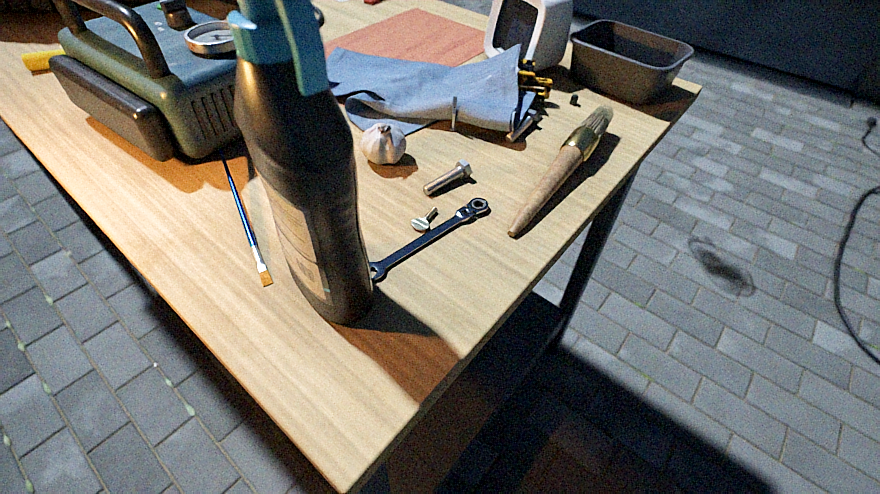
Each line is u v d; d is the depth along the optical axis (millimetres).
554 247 414
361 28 760
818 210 1605
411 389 314
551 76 655
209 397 1069
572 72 641
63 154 494
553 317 1018
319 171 238
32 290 1273
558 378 1126
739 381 1133
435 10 831
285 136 229
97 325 1199
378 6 838
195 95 437
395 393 312
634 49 651
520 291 377
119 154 497
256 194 455
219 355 329
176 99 426
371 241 413
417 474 781
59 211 1502
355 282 317
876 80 2147
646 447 1014
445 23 785
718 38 2690
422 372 323
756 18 2943
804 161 1816
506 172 492
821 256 1445
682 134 1936
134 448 985
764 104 2139
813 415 1075
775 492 956
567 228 432
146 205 440
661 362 1165
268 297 366
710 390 1114
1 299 1250
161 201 444
